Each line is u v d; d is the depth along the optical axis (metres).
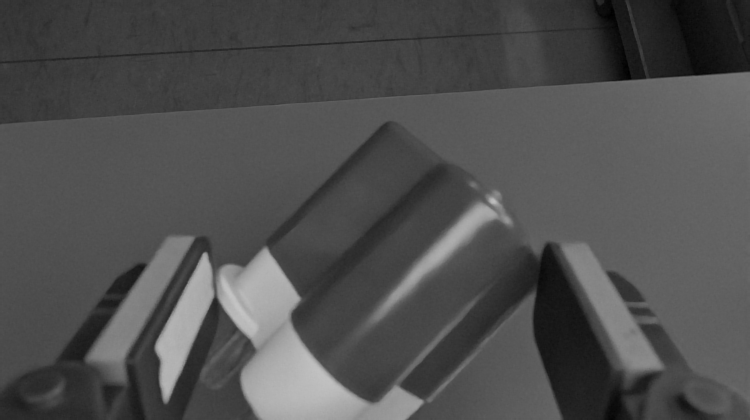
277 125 0.240
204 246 0.110
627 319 0.088
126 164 0.233
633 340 0.084
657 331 0.093
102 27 1.152
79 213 0.226
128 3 1.172
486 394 0.205
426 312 0.090
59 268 0.219
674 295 0.217
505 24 1.164
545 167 0.235
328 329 0.091
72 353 0.086
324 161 0.234
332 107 0.243
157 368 0.087
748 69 0.804
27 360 0.207
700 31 0.912
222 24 1.158
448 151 0.237
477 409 0.203
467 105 0.244
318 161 0.234
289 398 0.092
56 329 0.211
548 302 0.109
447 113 0.242
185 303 0.098
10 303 0.214
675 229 0.226
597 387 0.084
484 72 1.126
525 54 1.141
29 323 0.212
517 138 0.239
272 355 0.095
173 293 0.093
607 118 0.242
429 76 1.122
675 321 0.214
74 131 0.238
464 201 0.089
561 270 0.102
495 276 0.093
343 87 1.112
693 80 0.249
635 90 0.247
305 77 1.118
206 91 1.106
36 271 0.218
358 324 0.090
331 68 1.126
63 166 0.233
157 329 0.087
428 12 1.172
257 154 0.235
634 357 0.081
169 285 0.095
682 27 0.963
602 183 0.232
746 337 0.212
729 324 0.214
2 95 1.099
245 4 1.174
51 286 0.216
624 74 1.128
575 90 0.247
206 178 0.231
